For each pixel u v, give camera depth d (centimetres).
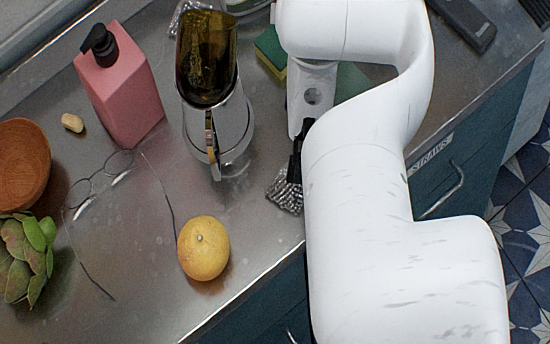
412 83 63.4
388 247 53.1
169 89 113.3
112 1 113.4
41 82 115.1
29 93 114.9
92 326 101.5
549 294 184.7
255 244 103.8
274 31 112.5
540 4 145.8
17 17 106.4
